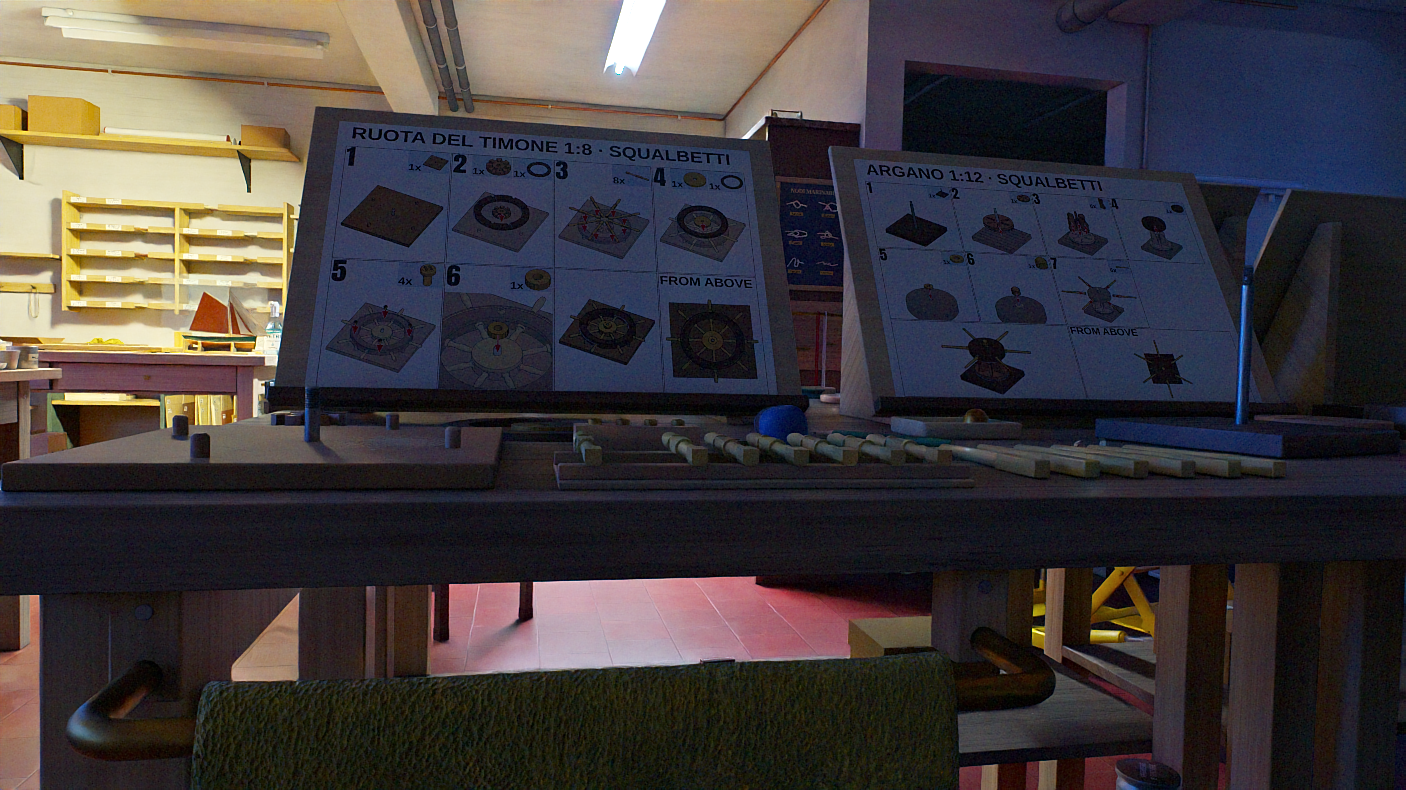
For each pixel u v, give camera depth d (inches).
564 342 32.75
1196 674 47.35
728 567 15.79
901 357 35.31
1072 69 139.03
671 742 13.33
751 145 38.62
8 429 96.90
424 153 35.17
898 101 133.49
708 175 37.42
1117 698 55.71
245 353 141.12
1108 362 37.19
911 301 36.60
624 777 13.07
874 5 132.10
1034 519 16.96
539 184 35.58
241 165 197.55
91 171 196.79
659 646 104.55
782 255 36.39
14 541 13.51
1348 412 43.06
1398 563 42.84
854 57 137.38
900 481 17.68
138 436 19.30
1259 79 145.87
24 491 14.77
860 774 13.80
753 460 17.21
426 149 35.27
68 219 191.65
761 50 176.97
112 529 13.78
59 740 15.16
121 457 15.75
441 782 12.69
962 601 17.58
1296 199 46.34
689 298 34.61
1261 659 42.46
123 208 197.98
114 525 13.78
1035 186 40.79
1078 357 37.00
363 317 31.66
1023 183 40.73
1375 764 43.06
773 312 35.10
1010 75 139.37
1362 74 149.84
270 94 203.43
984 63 136.02
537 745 12.92
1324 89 148.46
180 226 195.96
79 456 15.74
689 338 33.83
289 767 12.22
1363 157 150.58
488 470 16.21
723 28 165.61
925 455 18.52
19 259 194.69
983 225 39.16
